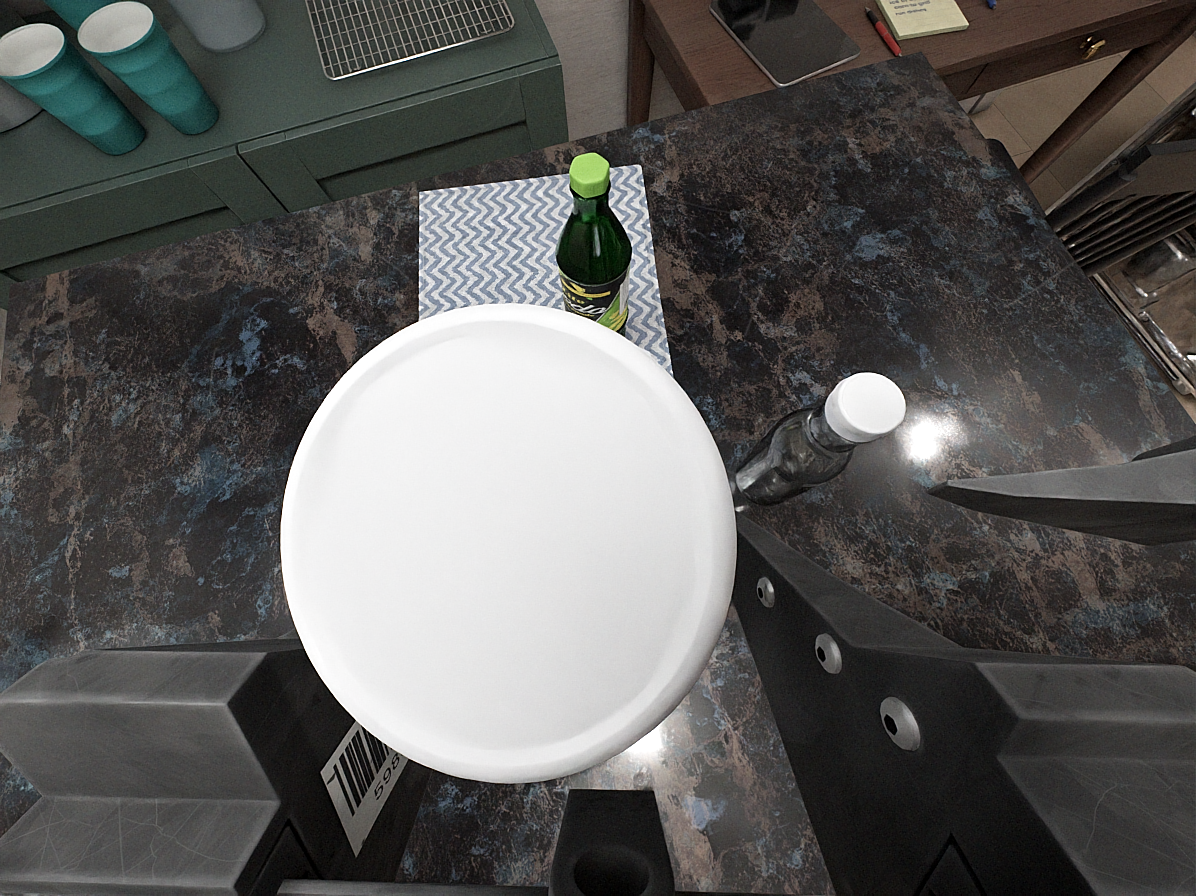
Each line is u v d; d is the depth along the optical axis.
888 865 0.063
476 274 0.553
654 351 0.516
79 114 0.605
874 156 0.592
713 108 0.625
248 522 0.477
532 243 0.564
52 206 0.648
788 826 0.386
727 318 0.529
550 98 0.739
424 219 0.580
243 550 0.469
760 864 0.379
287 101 0.689
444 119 0.715
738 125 0.615
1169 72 1.786
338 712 0.063
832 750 0.075
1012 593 0.434
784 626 0.088
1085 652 0.417
